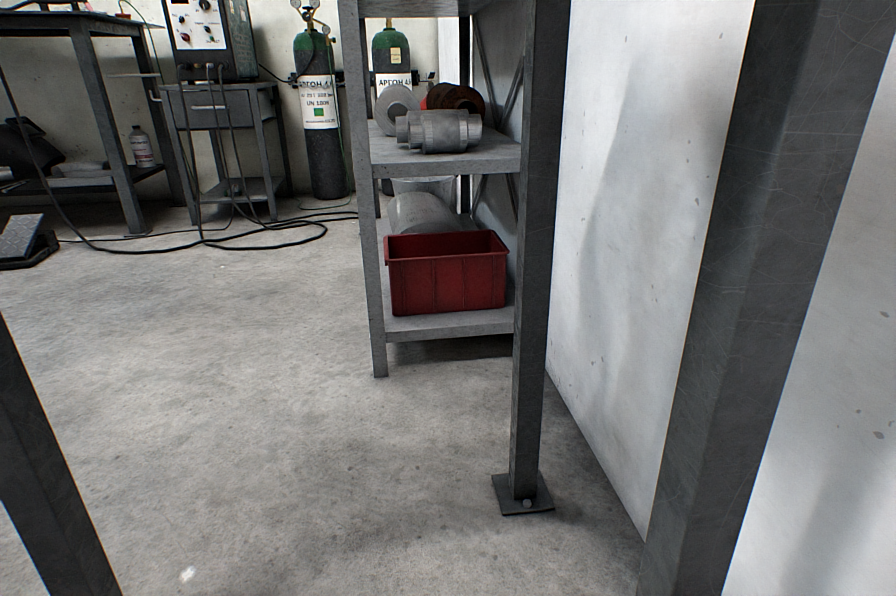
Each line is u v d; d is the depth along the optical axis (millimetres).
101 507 867
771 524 506
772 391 288
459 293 1230
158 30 2624
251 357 1307
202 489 897
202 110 2247
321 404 1117
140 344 1382
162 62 2684
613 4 753
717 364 283
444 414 1075
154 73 2570
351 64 925
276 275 1828
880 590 395
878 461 388
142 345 1377
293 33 2706
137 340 1403
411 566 750
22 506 491
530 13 570
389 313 1252
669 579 355
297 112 2867
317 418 1072
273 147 2926
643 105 688
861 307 392
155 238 2266
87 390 1187
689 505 322
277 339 1391
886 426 379
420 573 739
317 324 1469
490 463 940
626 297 778
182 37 2154
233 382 1203
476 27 1752
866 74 219
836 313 414
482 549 774
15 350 463
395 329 1175
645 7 666
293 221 2416
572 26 912
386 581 729
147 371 1256
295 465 946
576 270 978
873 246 379
